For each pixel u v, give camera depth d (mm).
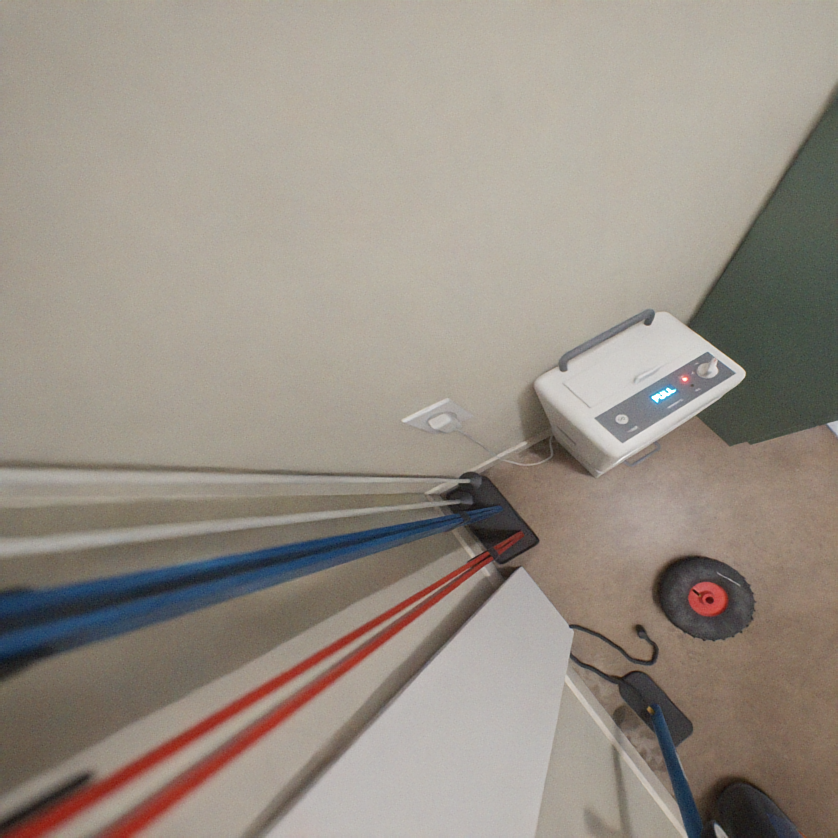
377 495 577
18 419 168
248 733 148
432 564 556
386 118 136
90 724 170
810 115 266
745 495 800
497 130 161
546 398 390
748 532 772
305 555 264
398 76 127
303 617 305
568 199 219
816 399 499
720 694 669
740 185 303
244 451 284
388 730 269
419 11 115
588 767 490
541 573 742
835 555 756
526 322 327
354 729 270
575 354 356
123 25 91
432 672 345
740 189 309
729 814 560
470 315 275
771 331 473
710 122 221
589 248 275
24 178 105
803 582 738
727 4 162
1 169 101
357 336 233
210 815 180
